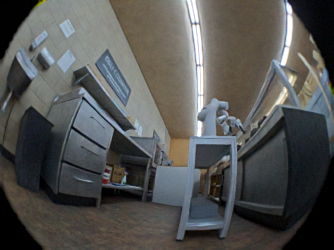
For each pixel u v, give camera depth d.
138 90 3.354
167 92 4.161
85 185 0.763
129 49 2.669
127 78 2.746
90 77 1.357
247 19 1.317
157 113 5.060
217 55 2.551
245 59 2.356
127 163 2.512
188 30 2.112
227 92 3.639
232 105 4.155
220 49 2.366
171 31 2.205
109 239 0.355
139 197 2.398
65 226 0.257
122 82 2.526
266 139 0.676
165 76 3.533
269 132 0.580
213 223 0.513
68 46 1.014
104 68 1.893
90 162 0.869
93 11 1.141
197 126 5.980
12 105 0.353
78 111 0.764
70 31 0.919
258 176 0.737
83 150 0.806
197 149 0.985
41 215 0.175
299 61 1.200
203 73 3.193
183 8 1.604
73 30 0.964
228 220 0.476
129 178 2.832
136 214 1.023
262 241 0.163
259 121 0.775
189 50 2.615
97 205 0.871
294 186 0.216
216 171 2.524
